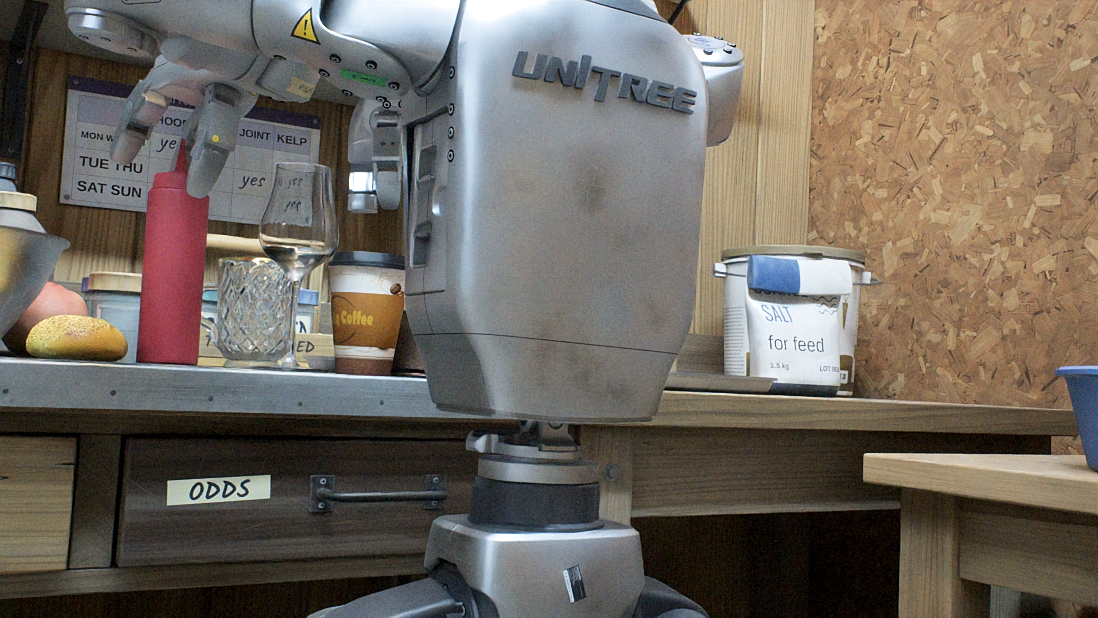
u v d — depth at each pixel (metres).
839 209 1.999
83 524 0.840
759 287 1.448
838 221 1.999
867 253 1.931
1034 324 1.632
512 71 0.662
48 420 0.830
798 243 2.044
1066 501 0.985
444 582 0.705
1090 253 1.564
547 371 0.675
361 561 0.961
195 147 0.886
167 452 0.860
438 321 0.685
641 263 0.712
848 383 1.678
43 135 1.349
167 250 0.925
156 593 1.397
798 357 1.437
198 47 0.757
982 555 1.103
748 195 1.982
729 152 1.961
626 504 1.109
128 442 0.849
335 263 0.997
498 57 0.663
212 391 0.859
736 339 1.699
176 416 0.881
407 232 0.744
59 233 1.354
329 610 0.687
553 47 0.678
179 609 1.411
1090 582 1.002
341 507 0.936
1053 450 1.587
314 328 1.376
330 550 0.929
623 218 0.703
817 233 2.043
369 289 0.991
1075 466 1.144
